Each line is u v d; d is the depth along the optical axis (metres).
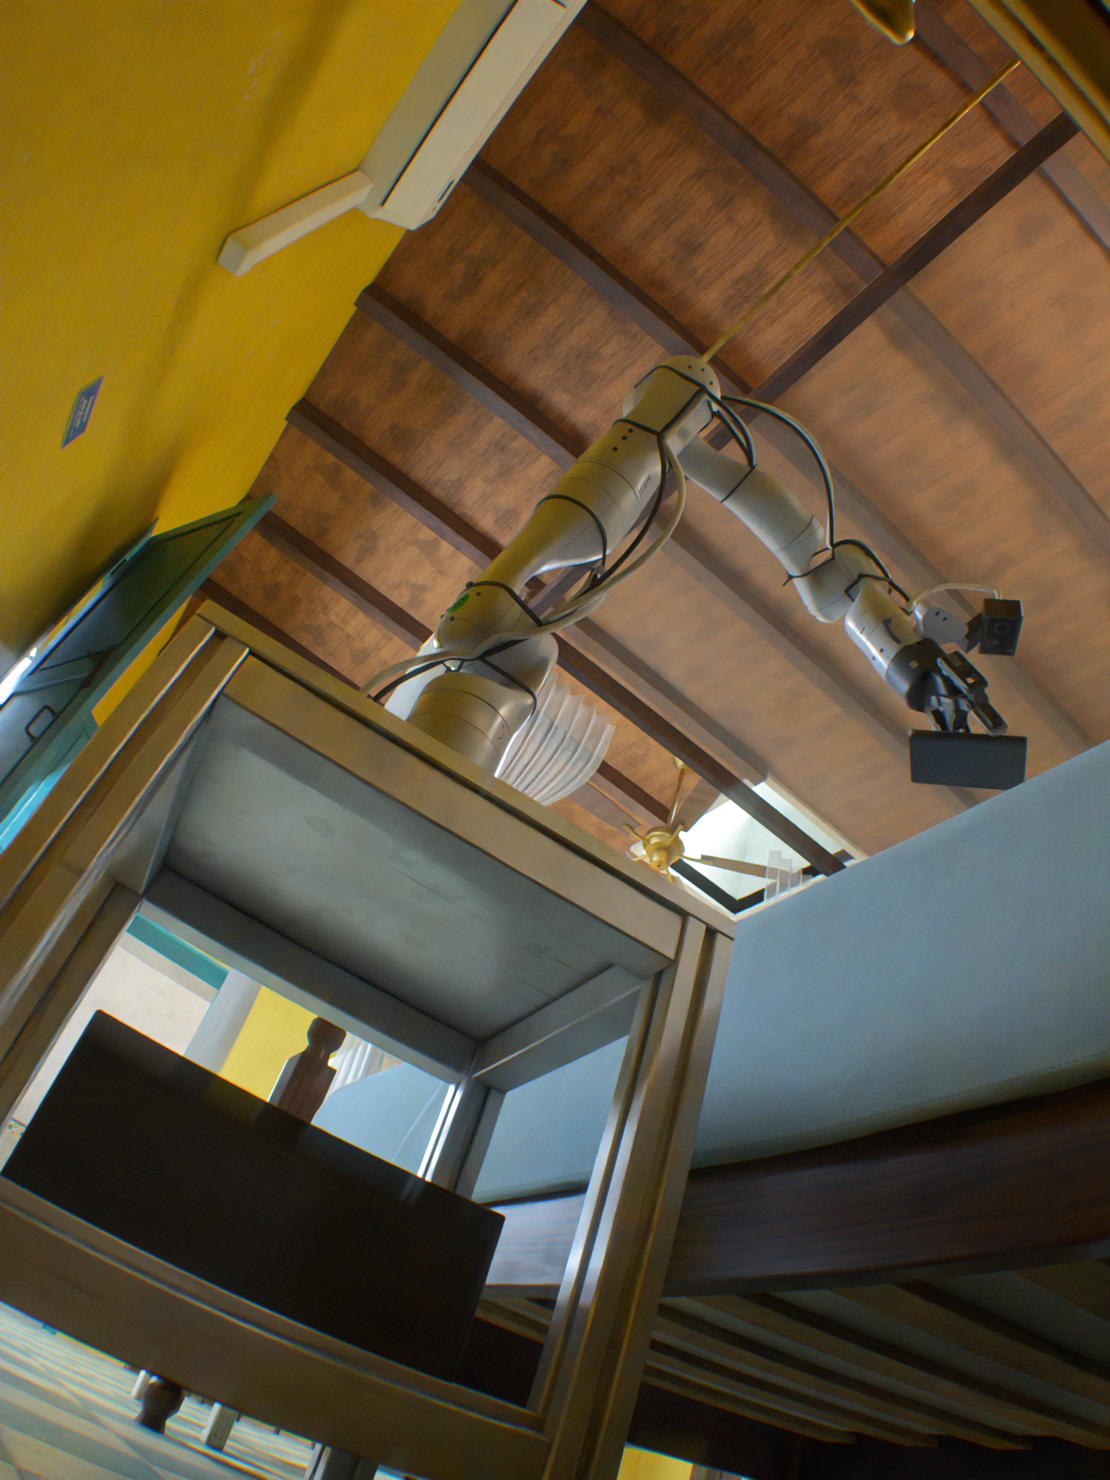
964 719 0.977
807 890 0.802
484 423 3.860
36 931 0.390
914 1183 0.481
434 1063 0.791
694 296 3.223
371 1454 0.342
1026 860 0.588
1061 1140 0.421
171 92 1.133
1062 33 0.233
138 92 1.058
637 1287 0.442
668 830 4.486
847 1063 0.580
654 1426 1.733
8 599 2.089
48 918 0.396
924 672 0.986
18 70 0.812
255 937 0.763
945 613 0.996
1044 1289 0.831
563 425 3.767
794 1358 1.286
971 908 0.598
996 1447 1.534
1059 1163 0.414
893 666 1.019
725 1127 0.636
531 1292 0.717
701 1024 0.552
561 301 3.379
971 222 1.558
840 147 2.696
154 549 2.918
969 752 0.924
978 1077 0.481
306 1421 0.338
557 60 2.733
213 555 2.543
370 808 0.544
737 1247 0.559
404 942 0.726
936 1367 1.140
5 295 1.146
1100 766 0.587
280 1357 0.348
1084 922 0.495
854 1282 0.489
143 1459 0.836
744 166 2.745
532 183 3.073
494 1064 0.758
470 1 1.829
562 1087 0.880
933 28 2.267
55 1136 0.397
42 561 2.155
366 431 4.044
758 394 1.959
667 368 1.016
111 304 1.502
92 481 2.111
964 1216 0.440
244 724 0.522
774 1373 1.336
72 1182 0.391
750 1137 0.609
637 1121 0.498
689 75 2.664
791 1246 0.524
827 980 0.675
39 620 2.476
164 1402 1.249
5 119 0.858
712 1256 0.571
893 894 0.693
